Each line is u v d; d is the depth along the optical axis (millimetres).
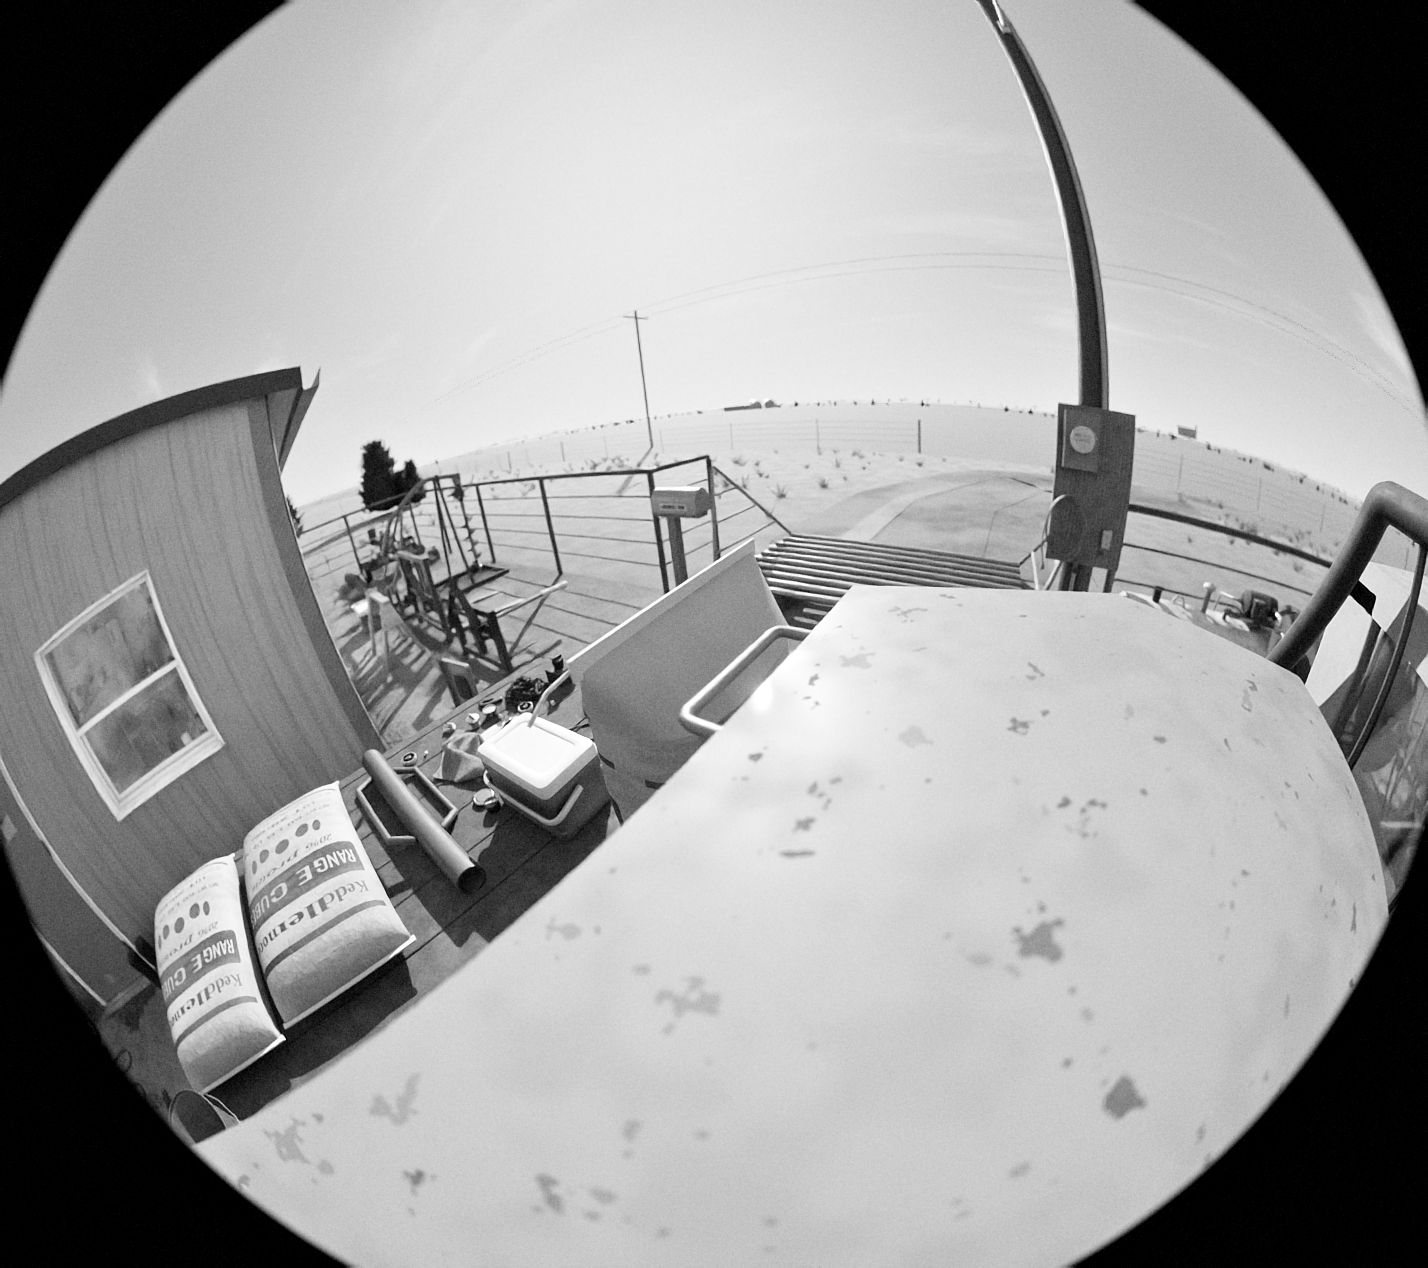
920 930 159
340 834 852
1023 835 184
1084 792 190
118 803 728
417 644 4230
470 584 6244
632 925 197
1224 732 178
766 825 248
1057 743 232
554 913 209
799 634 490
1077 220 1309
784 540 5857
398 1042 120
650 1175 73
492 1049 127
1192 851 117
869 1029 122
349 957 570
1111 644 301
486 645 4322
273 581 1651
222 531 1347
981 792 222
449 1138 75
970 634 390
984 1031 102
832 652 426
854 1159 69
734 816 261
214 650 1380
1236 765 150
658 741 555
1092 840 160
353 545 7928
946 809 220
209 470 1211
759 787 281
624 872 233
